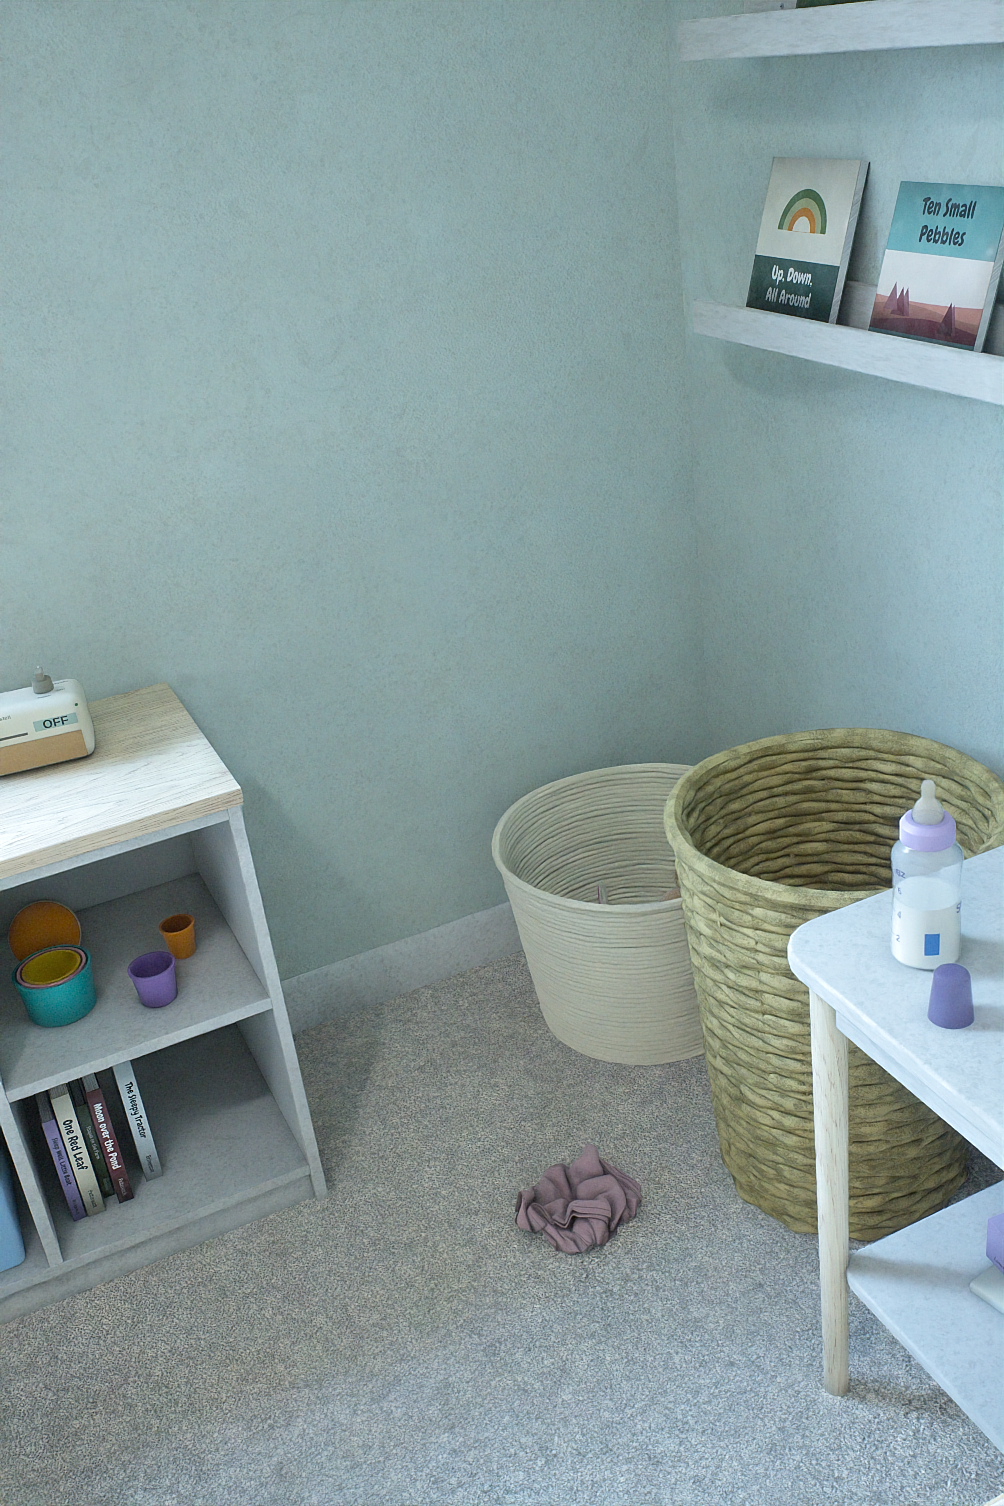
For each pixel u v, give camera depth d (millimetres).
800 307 1734
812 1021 1343
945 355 1459
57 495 1810
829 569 1939
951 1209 1527
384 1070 2135
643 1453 1522
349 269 1861
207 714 2002
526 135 1895
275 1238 1859
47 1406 1666
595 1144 1944
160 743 1765
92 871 1987
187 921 1867
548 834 2243
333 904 2202
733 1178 1846
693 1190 1849
